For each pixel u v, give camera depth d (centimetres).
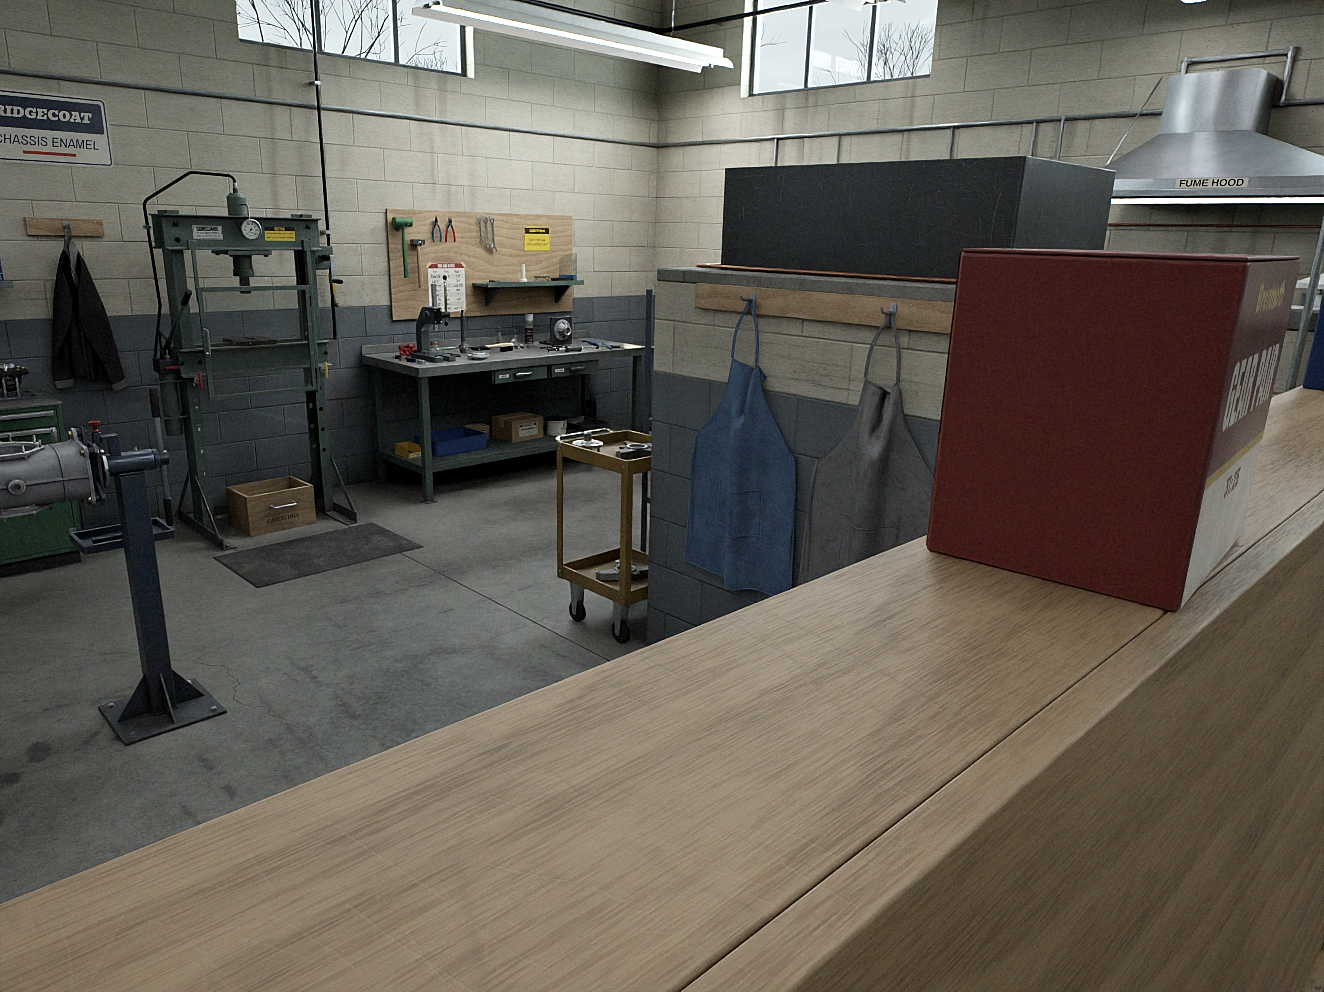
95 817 276.4
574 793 18.9
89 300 495.5
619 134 733.6
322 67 562.2
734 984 14.2
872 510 290.1
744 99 691.1
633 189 756.3
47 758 305.9
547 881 16.3
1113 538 29.7
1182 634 27.4
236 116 534.5
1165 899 33.1
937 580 31.3
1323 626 46.1
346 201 590.9
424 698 351.0
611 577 412.7
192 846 17.0
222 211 540.5
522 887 16.2
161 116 507.9
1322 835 71.0
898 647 26.1
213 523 504.5
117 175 499.4
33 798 284.7
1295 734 47.6
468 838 17.4
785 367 316.1
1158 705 26.2
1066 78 525.6
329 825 17.7
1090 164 524.6
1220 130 447.9
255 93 538.9
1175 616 28.7
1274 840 51.2
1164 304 27.4
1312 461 50.2
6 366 454.1
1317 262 201.2
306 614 423.6
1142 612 29.0
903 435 284.0
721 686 23.6
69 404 507.4
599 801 18.7
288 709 340.6
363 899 15.8
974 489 32.5
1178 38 482.6
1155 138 465.5
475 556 503.9
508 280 688.3
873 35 617.3
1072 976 26.1
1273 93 455.2
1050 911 23.1
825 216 313.6
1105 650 26.2
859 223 304.6
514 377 621.9
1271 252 469.9
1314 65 444.0
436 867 16.6
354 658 381.9
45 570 468.1
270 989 13.9
